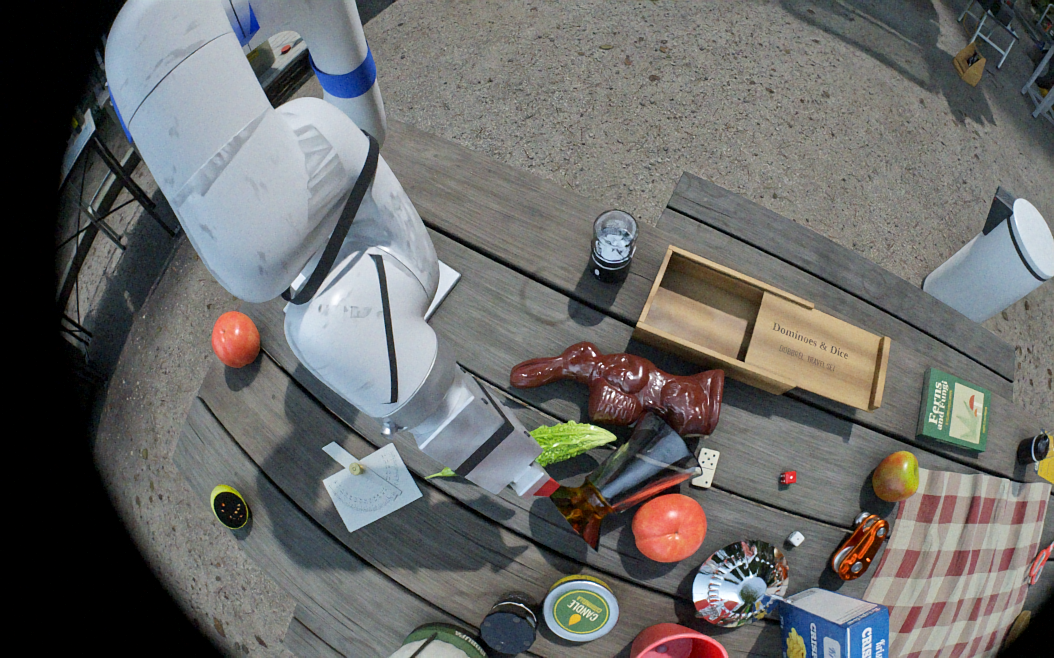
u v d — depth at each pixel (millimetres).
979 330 964
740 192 1646
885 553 438
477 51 1929
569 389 536
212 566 750
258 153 155
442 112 1725
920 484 488
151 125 104
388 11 2113
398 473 461
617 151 1684
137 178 1462
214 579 723
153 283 1212
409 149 687
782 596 372
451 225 627
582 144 1685
